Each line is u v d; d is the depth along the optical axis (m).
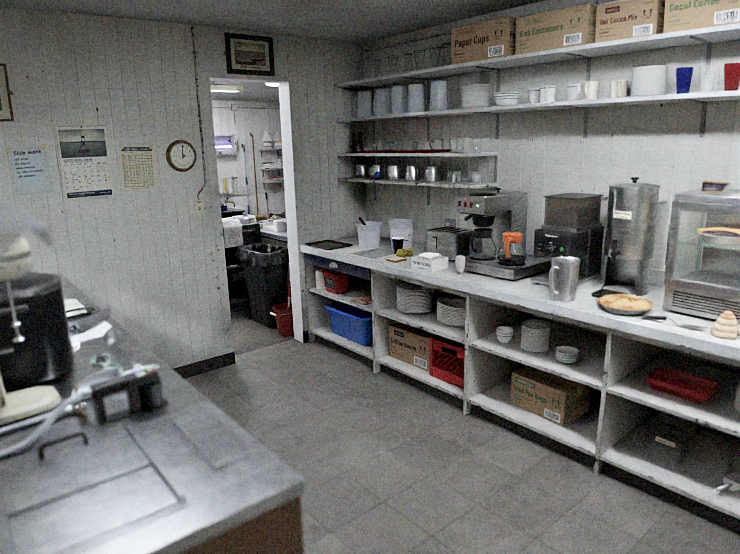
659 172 2.719
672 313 2.371
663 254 2.778
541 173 3.254
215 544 1.028
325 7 3.100
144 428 1.368
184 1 2.849
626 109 2.789
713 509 2.205
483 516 2.317
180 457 1.235
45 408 1.438
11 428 1.347
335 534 2.233
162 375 1.691
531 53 2.840
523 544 2.141
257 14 3.210
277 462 1.211
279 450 2.874
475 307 3.071
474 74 3.500
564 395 2.780
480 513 2.337
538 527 2.235
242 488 1.118
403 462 2.738
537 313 2.680
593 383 2.513
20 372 1.571
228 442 1.292
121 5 2.859
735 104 2.396
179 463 1.211
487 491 2.486
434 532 2.229
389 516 2.336
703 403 2.279
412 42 3.865
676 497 2.325
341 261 3.842
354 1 2.985
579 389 2.851
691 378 2.420
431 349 3.436
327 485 2.565
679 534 2.148
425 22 3.560
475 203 3.061
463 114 3.547
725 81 2.409
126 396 1.549
